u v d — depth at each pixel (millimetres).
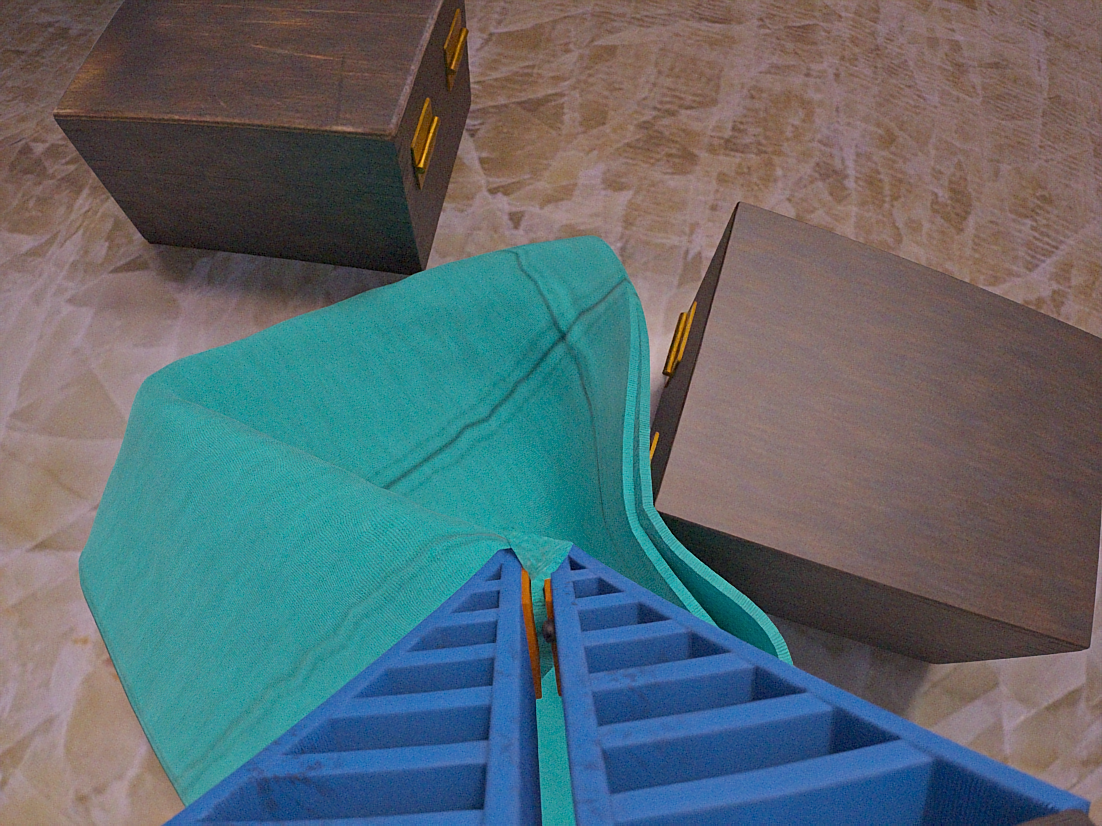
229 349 189
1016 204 241
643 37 261
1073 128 260
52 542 184
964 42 274
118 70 165
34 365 203
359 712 74
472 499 189
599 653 84
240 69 165
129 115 160
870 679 180
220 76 164
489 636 94
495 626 94
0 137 237
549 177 234
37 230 221
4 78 248
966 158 248
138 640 154
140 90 162
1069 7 294
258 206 192
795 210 233
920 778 54
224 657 140
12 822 156
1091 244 237
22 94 245
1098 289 230
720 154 241
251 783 62
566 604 95
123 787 162
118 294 213
